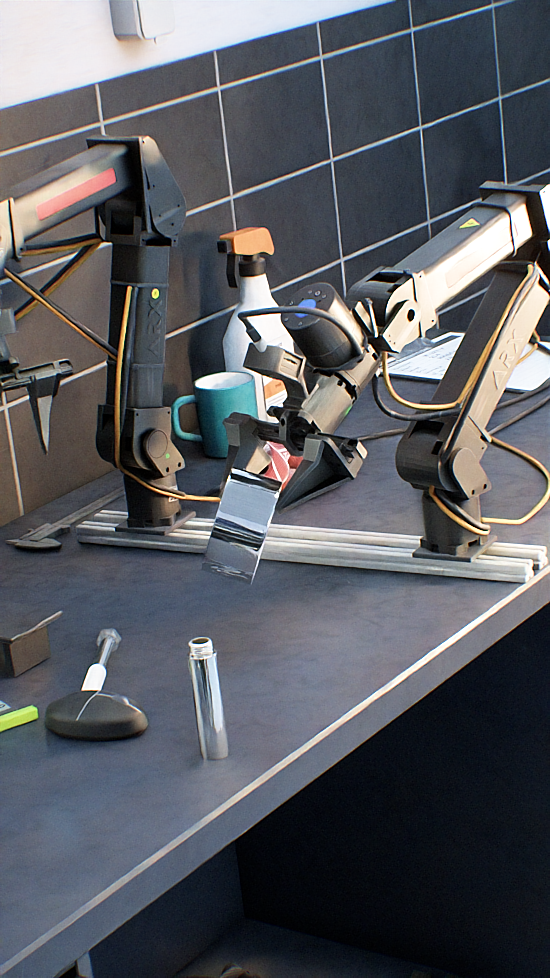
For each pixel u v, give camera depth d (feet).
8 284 8.533
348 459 6.784
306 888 9.848
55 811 6.145
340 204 10.391
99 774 6.345
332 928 9.834
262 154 9.833
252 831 9.932
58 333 8.806
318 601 7.464
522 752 8.863
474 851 9.188
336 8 10.246
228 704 6.720
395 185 10.774
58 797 6.229
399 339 7.053
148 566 7.986
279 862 9.895
